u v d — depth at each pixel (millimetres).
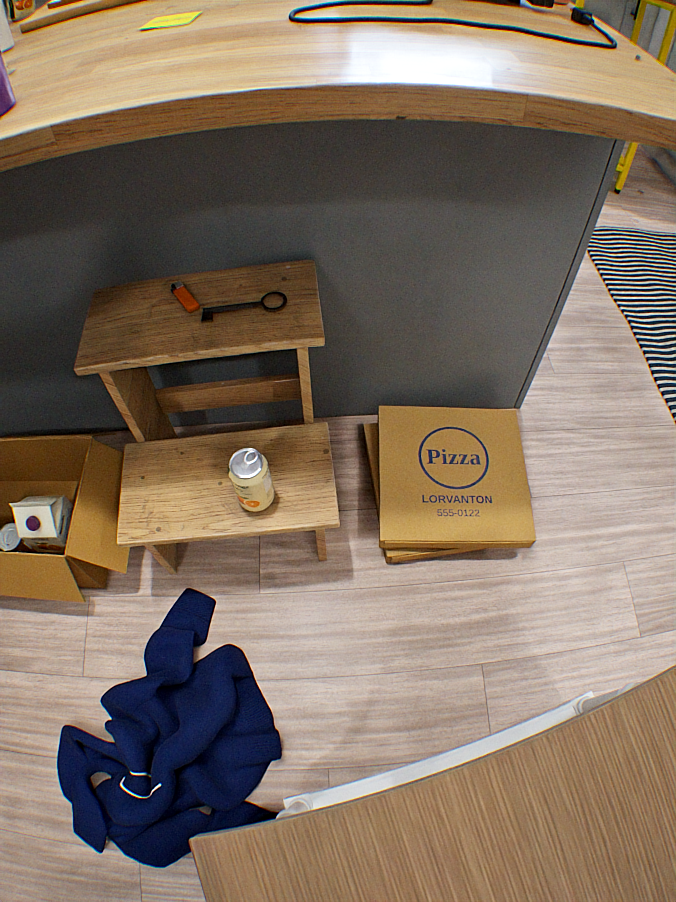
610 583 1099
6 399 1158
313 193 786
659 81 484
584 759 361
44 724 947
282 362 1139
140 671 1017
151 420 1054
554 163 737
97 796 843
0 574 968
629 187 1946
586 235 863
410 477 1144
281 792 901
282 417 1315
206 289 854
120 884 786
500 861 324
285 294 843
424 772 804
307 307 827
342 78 417
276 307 819
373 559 1142
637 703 381
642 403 1349
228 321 815
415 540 1072
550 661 1019
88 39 574
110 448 1094
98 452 1068
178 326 812
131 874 800
